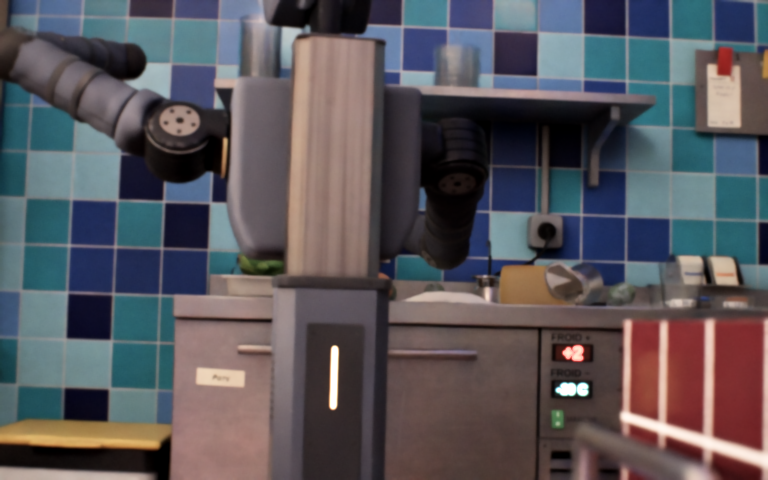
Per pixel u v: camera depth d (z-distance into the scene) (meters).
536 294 2.334
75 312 2.593
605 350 2.073
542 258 2.664
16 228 2.600
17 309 2.586
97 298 2.598
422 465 2.038
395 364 2.050
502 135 2.682
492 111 2.568
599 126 2.568
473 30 2.699
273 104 1.717
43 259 2.598
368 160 1.632
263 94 1.715
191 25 2.661
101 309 2.597
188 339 2.032
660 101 2.711
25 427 2.312
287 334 1.584
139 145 1.789
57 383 2.577
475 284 2.630
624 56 2.715
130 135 1.767
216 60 2.658
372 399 1.592
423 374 2.051
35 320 2.586
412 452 2.039
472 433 2.048
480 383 2.056
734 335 0.652
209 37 2.661
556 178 2.681
